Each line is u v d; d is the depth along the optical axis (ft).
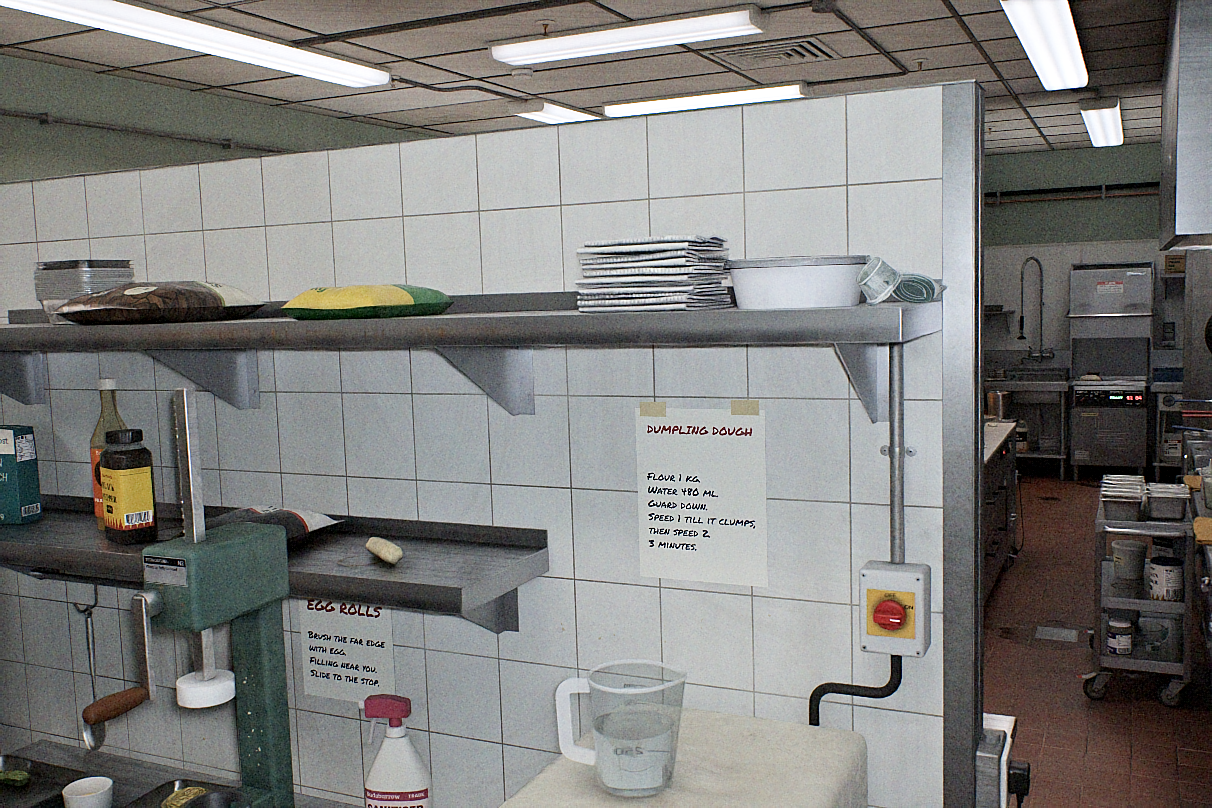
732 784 4.763
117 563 6.317
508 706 6.341
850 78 20.569
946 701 5.260
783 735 5.260
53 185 7.469
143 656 4.400
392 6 14.365
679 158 5.553
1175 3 13.490
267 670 4.803
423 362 6.341
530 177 5.922
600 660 6.051
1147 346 33.254
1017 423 23.782
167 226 7.068
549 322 4.853
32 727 8.159
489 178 6.029
